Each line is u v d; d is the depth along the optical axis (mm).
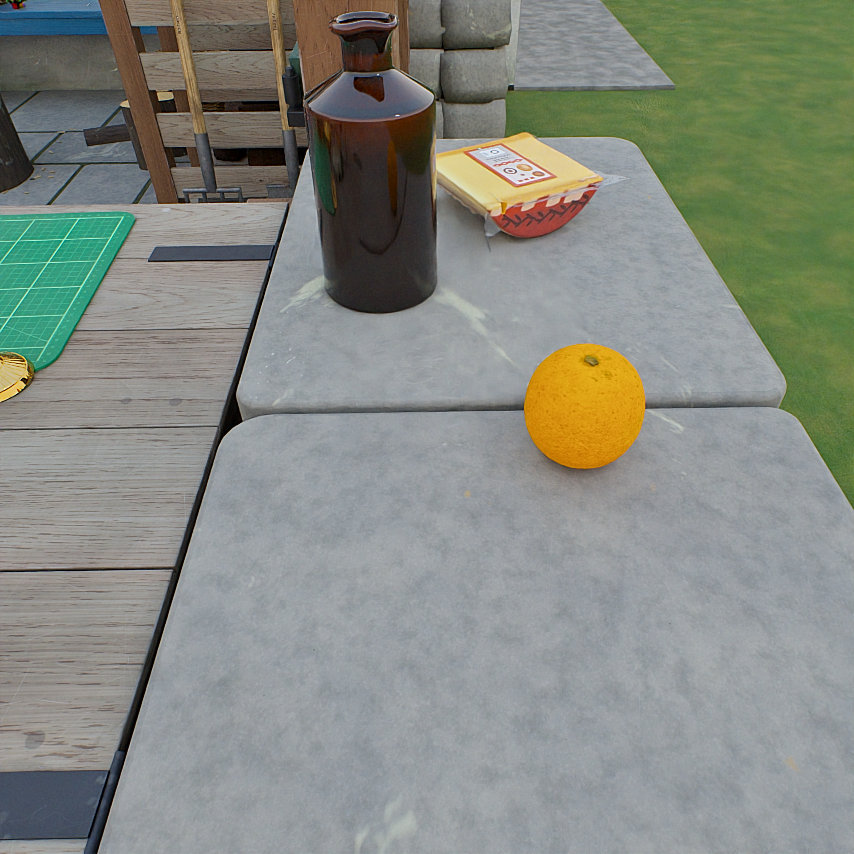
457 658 350
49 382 563
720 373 519
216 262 705
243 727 325
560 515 418
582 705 331
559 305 590
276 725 325
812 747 316
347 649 354
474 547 401
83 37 3555
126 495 471
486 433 472
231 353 590
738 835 290
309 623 365
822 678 340
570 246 666
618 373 399
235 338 606
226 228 760
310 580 385
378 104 476
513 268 636
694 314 578
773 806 298
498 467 449
